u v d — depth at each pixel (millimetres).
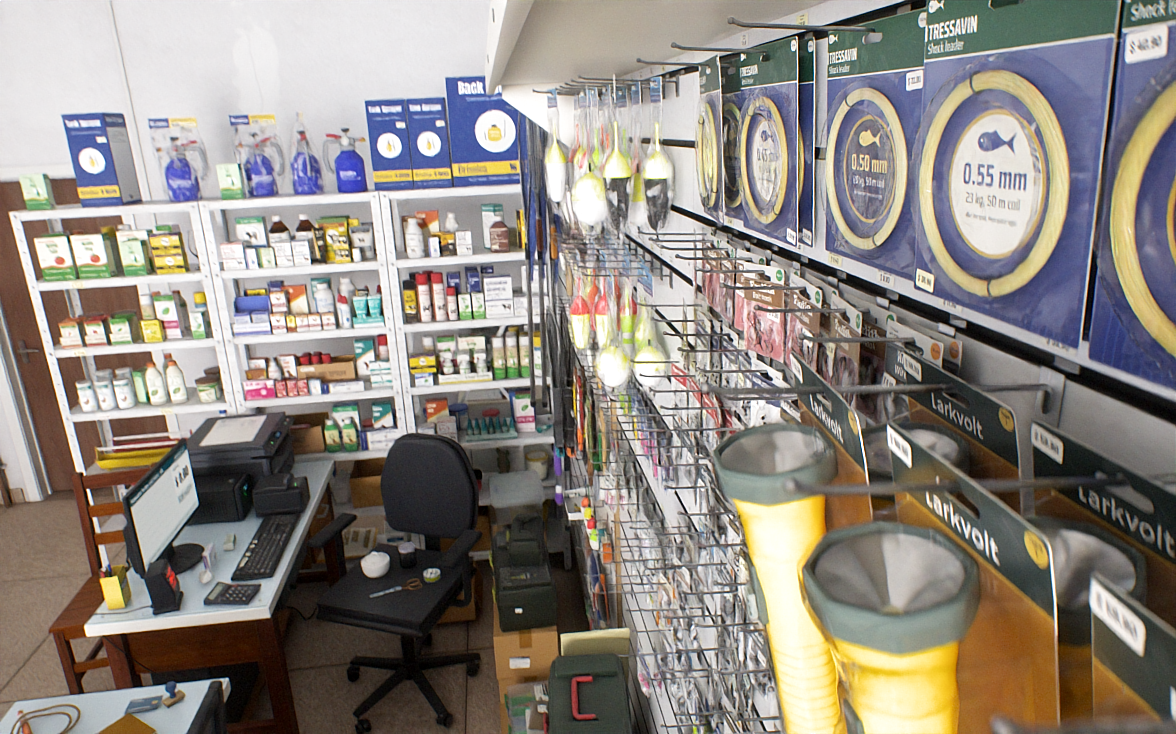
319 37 4446
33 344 4878
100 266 3309
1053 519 355
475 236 4878
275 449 3218
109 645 2570
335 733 2968
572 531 4011
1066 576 345
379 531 4455
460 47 4544
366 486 3745
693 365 1203
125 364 4978
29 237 4691
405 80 4564
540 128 2822
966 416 433
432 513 3180
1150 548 318
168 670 2656
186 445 2935
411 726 2984
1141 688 231
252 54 4434
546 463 3973
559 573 3950
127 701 2123
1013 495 405
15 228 3204
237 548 2889
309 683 3246
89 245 3280
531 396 3298
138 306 4881
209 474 3165
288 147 4602
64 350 3374
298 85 4509
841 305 640
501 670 2900
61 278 3302
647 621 1908
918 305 605
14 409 4864
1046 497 378
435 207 4798
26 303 4801
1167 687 219
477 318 3553
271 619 2609
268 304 3509
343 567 3128
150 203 3323
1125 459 398
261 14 4379
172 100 4459
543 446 4168
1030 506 474
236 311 3493
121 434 5109
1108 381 421
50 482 5151
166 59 4393
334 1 4401
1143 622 222
